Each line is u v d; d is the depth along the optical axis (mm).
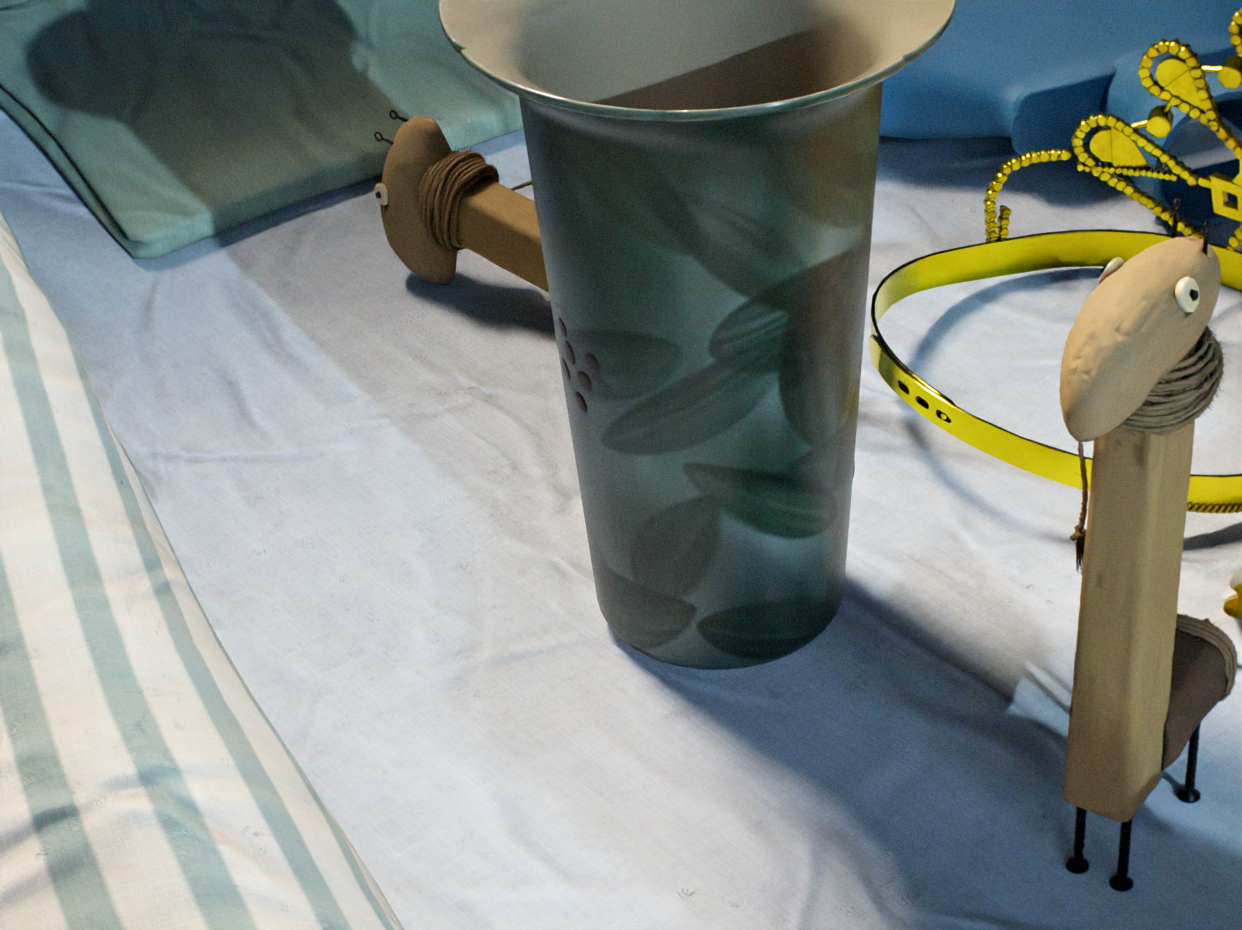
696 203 652
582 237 673
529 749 730
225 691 618
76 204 988
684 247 661
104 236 968
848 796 709
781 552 726
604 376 697
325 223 967
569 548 803
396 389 878
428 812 711
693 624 738
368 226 964
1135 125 884
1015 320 892
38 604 616
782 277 671
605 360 693
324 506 826
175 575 659
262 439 858
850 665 752
